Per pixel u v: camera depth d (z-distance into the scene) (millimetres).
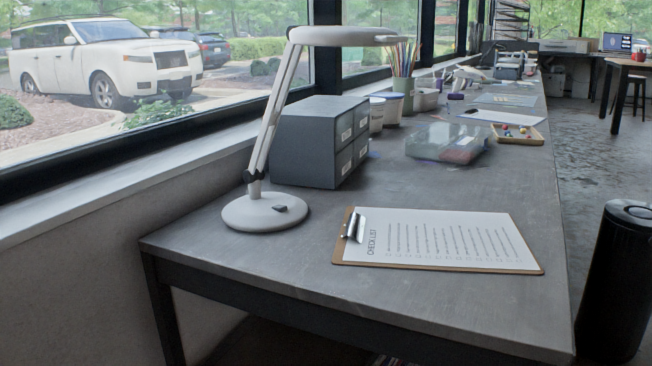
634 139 4678
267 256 663
